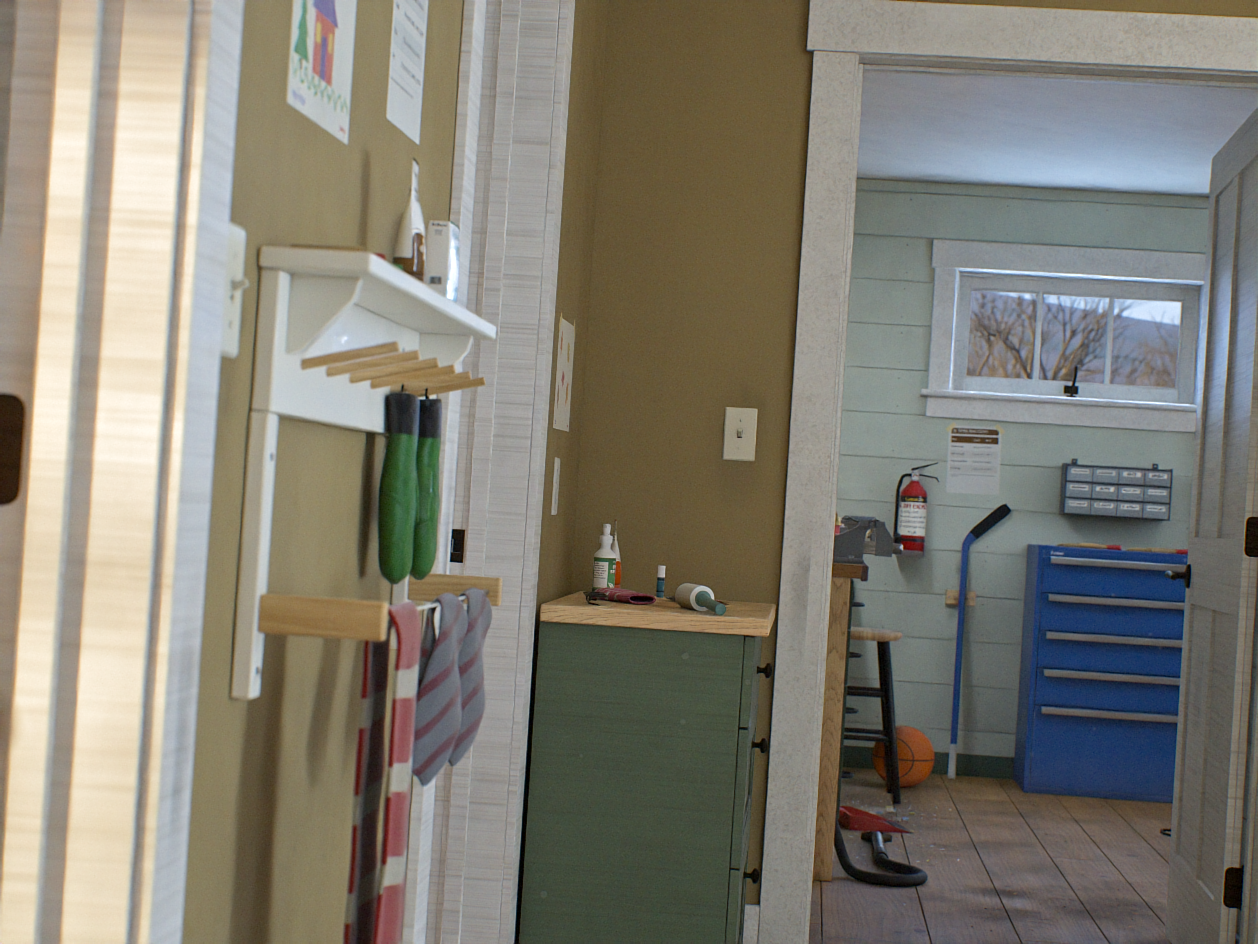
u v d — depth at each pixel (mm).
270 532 2210
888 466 9605
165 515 1824
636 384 5034
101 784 1818
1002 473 9569
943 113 7977
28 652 1812
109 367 1824
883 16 4986
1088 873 7048
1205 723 5492
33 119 1832
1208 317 5910
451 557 4169
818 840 6579
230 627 2080
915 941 5732
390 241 2721
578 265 4779
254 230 2076
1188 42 4935
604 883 4277
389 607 2182
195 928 2023
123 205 1825
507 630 4160
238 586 2092
